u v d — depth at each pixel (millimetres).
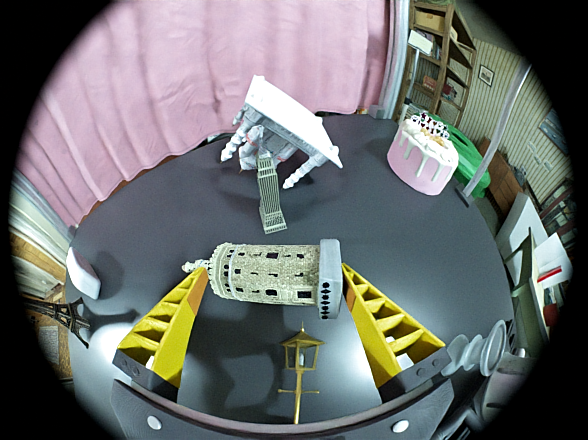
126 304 174
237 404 120
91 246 218
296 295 113
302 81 366
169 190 302
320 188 300
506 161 810
